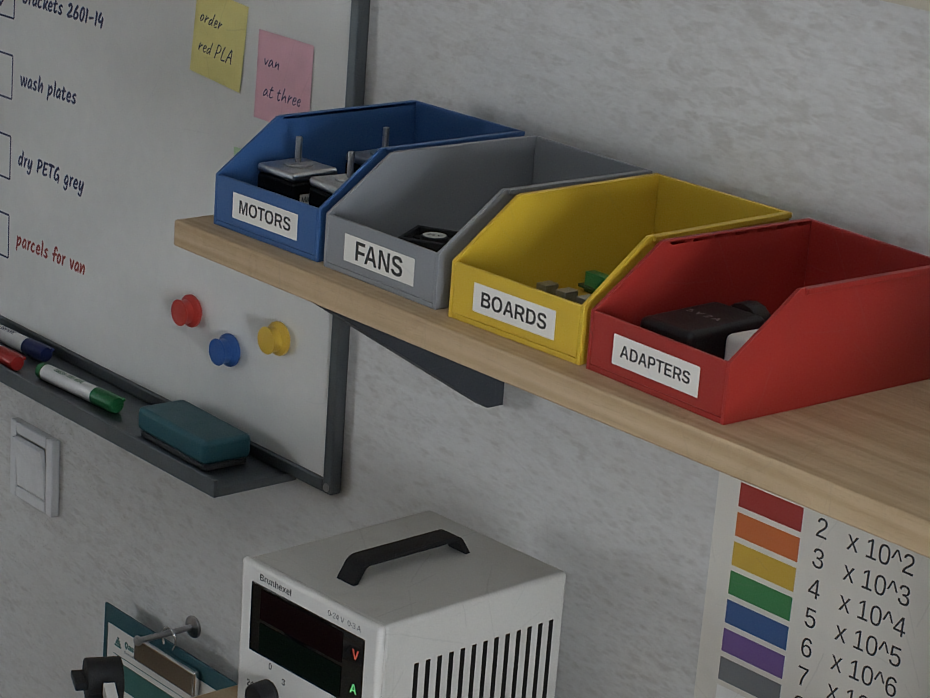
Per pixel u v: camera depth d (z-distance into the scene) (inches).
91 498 91.84
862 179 60.92
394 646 63.83
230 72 80.25
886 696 62.63
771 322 53.79
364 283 62.77
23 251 92.35
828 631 63.88
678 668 68.62
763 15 62.64
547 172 67.78
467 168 66.52
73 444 92.28
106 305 88.30
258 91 79.20
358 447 78.54
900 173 59.96
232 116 80.58
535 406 71.67
